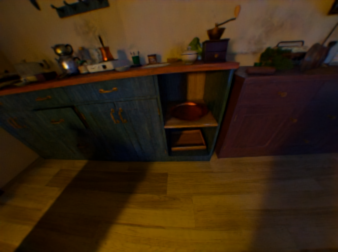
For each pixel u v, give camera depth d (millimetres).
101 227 634
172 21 728
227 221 609
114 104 650
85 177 947
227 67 470
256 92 577
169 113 890
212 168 922
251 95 590
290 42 686
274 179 776
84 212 709
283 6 630
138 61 820
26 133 895
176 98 1097
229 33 748
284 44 759
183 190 794
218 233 569
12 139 938
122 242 570
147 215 677
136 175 934
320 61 451
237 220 606
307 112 634
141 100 621
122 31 775
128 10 697
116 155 1006
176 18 716
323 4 601
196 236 569
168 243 555
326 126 696
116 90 585
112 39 809
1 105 693
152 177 906
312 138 780
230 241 535
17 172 956
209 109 880
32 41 821
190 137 1142
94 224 648
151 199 759
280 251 477
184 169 943
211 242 541
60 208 735
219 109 666
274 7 637
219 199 715
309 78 492
